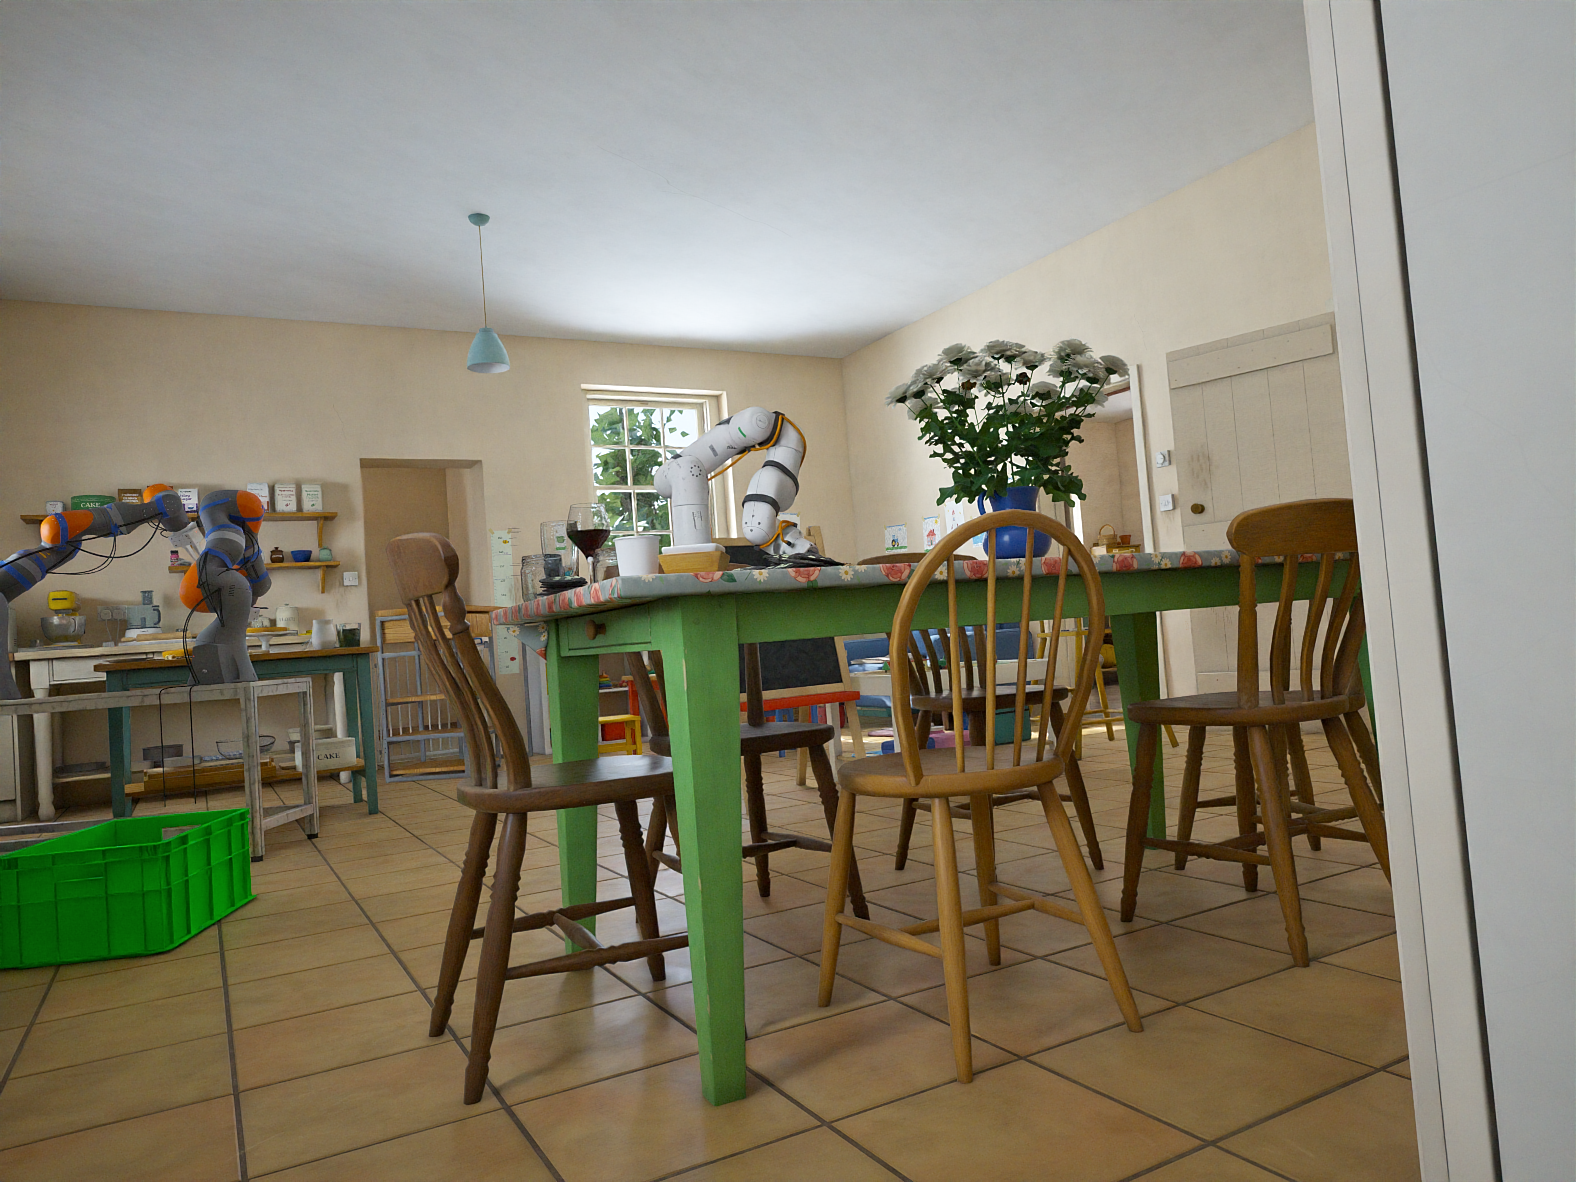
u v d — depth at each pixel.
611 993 2.071
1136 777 2.270
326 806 5.287
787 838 2.589
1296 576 2.001
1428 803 0.245
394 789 5.796
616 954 1.727
